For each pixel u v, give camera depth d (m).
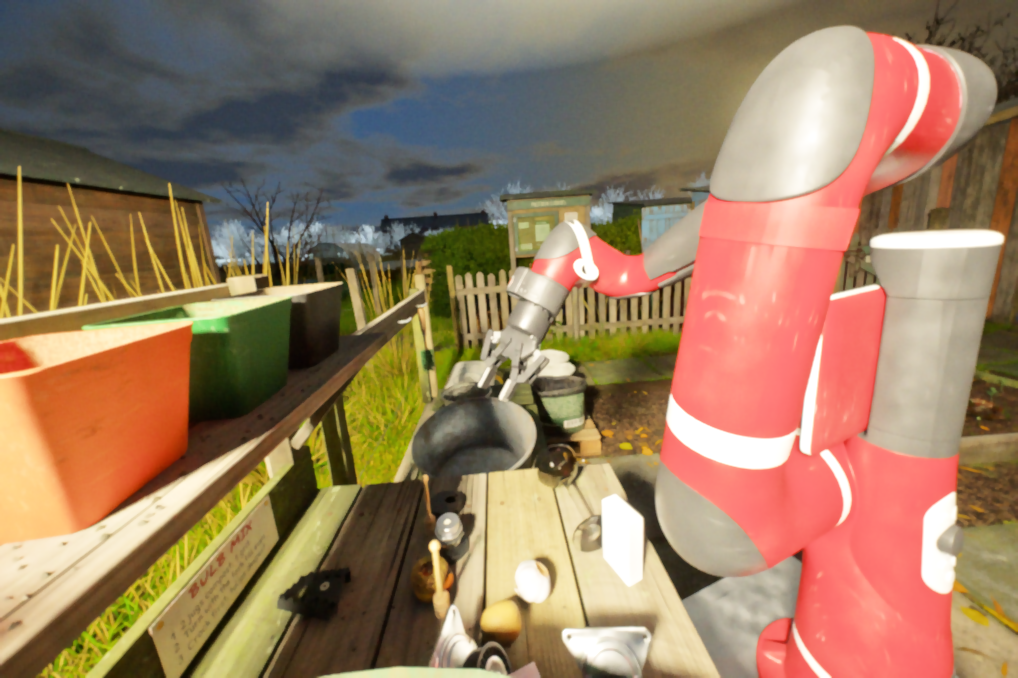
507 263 5.829
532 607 0.478
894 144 0.256
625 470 1.994
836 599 0.414
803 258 0.254
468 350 4.245
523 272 0.622
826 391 0.338
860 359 0.351
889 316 0.349
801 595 0.466
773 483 0.321
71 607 0.175
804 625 0.453
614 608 0.469
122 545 0.208
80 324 0.389
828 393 0.339
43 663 0.164
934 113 0.255
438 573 0.465
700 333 0.315
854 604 0.400
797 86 0.244
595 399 2.881
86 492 0.219
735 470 0.316
